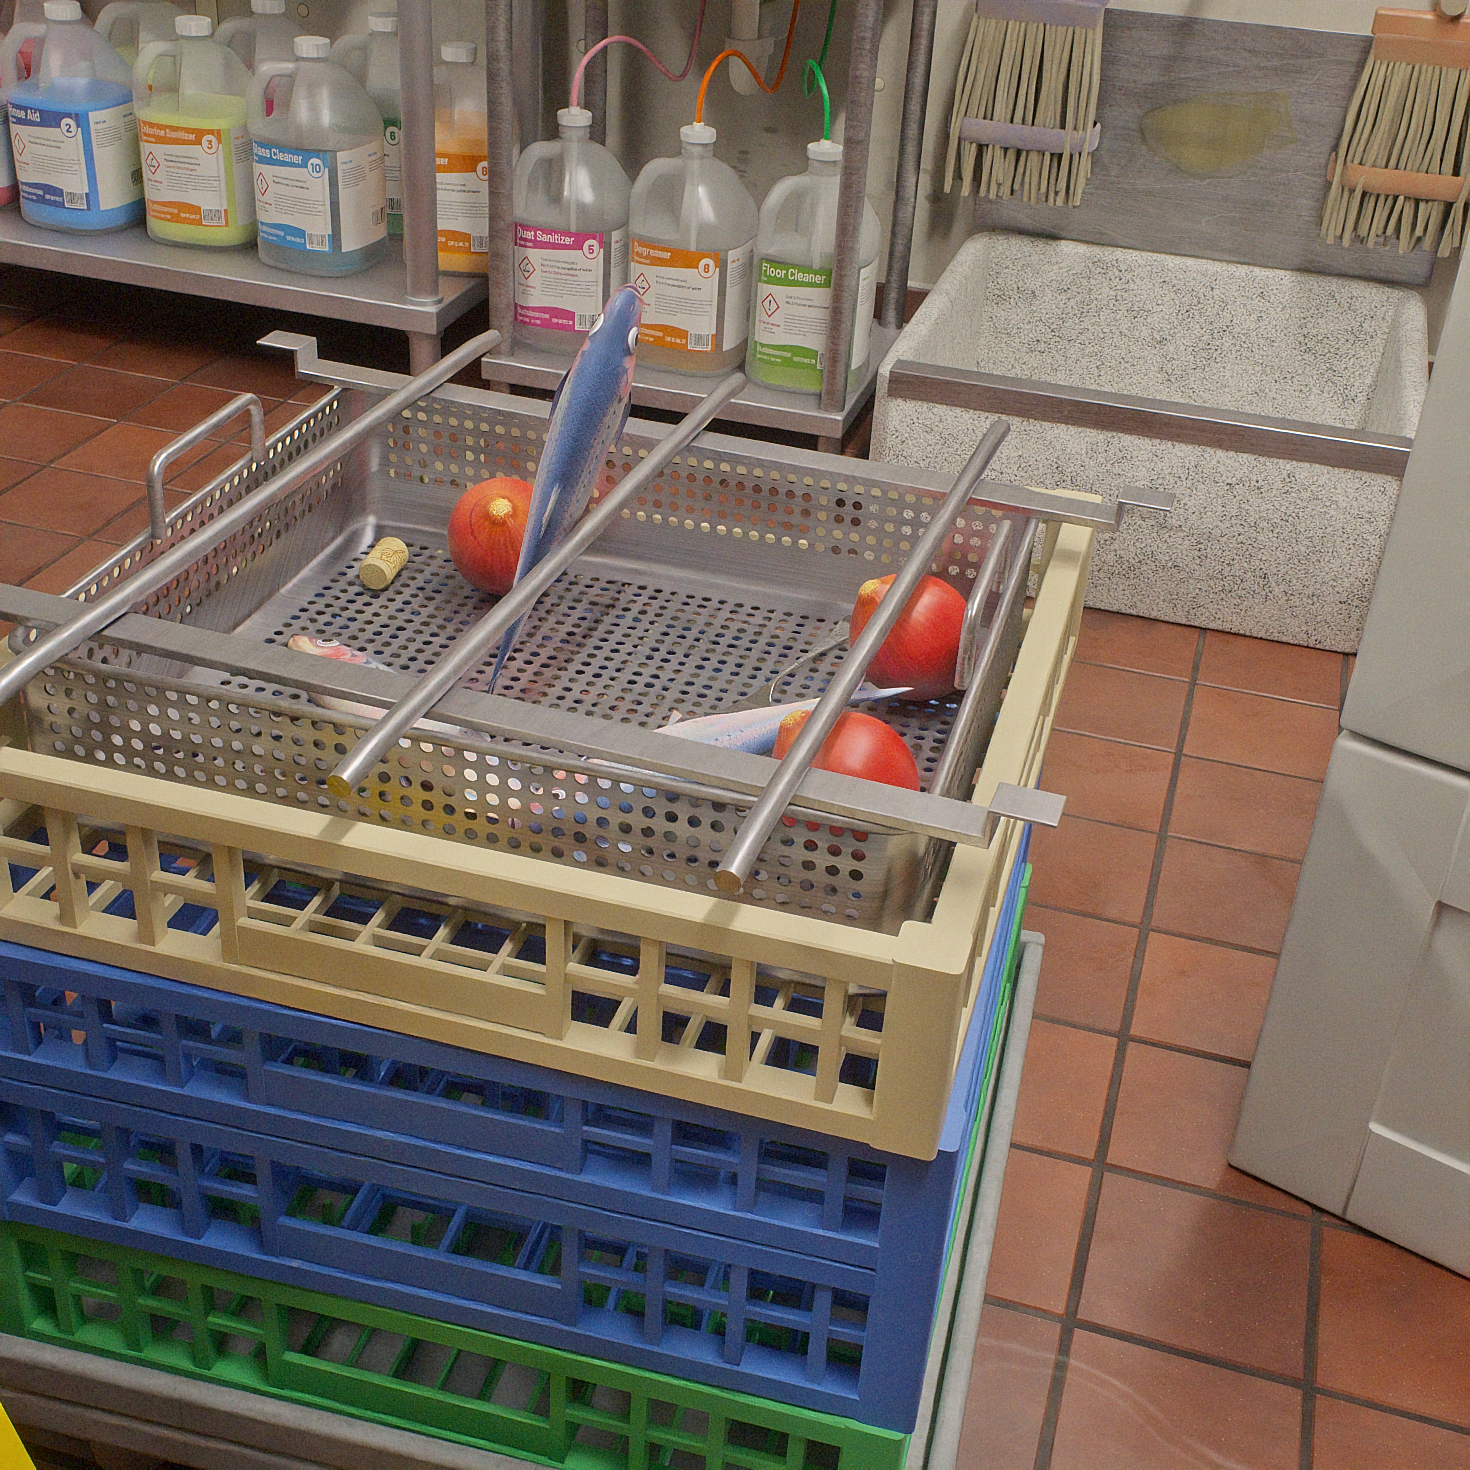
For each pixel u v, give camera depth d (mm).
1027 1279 1341
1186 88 2505
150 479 988
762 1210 871
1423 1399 1273
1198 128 2524
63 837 863
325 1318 1062
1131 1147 1461
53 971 896
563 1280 920
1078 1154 1451
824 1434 921
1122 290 2620
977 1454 1214
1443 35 2325
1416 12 2329
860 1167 1045
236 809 833
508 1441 990
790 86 2656
